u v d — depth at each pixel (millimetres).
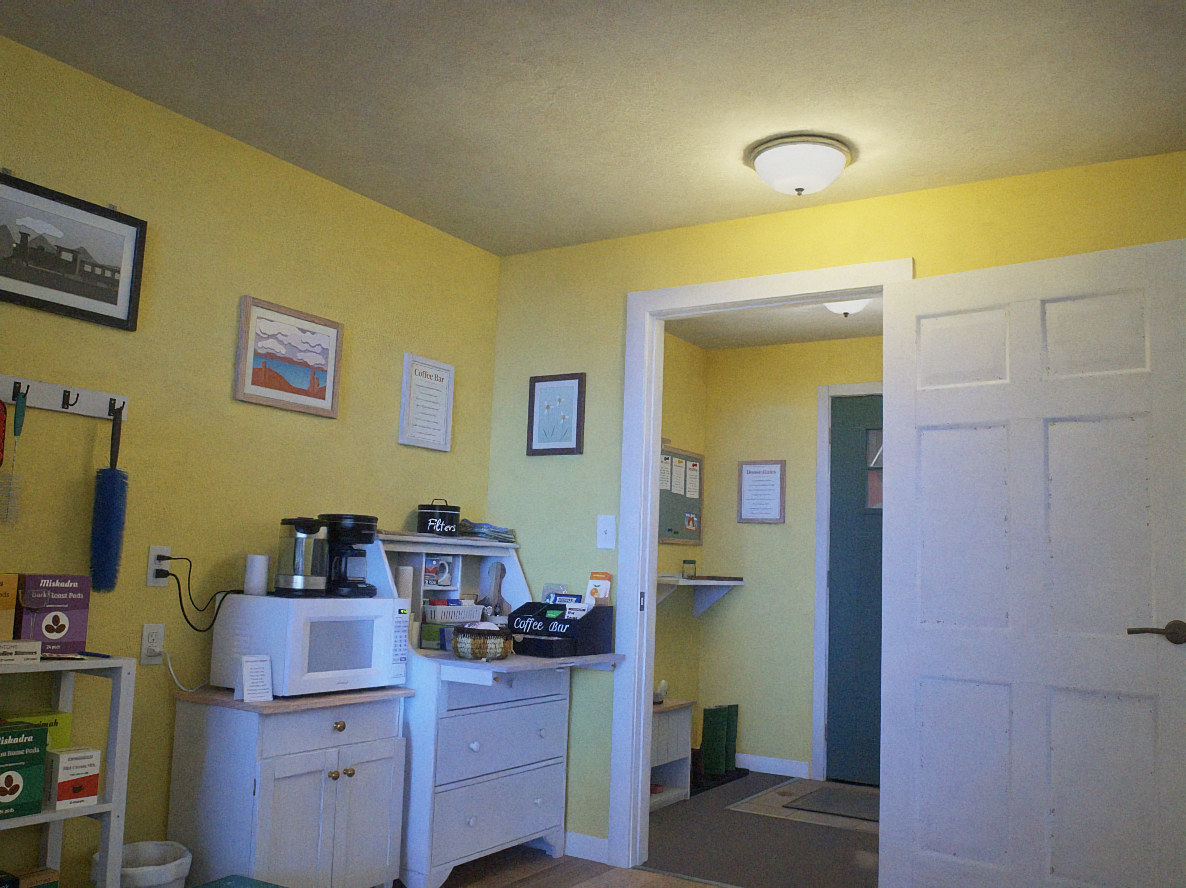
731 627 5670
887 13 2303
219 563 3055
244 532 3137
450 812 3212
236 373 3121
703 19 2367
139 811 2793
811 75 2614
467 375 4087
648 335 3858
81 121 2716
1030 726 2871
